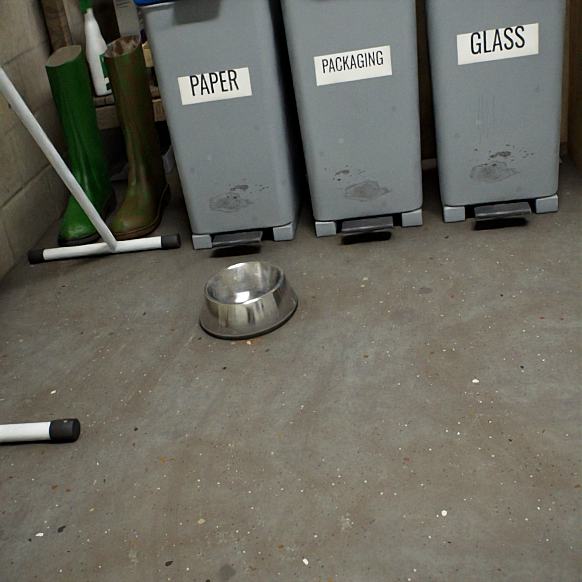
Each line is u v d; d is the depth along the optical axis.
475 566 0.805
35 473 1.071
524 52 1.374
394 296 1.327
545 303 1.224
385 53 1.410
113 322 1.423
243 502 0.949
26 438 1.127
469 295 1.286
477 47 1.383
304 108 1.475
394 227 1.572
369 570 0.825
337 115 1.472
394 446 0.991
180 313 1.408
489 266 1.360
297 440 1.035
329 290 1.386
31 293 1.599
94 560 0.907
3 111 1.731
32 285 1.634
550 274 1.300
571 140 1.712
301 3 1.388
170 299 1.465
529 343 1.137
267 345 1.259
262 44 1.433
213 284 1.378
